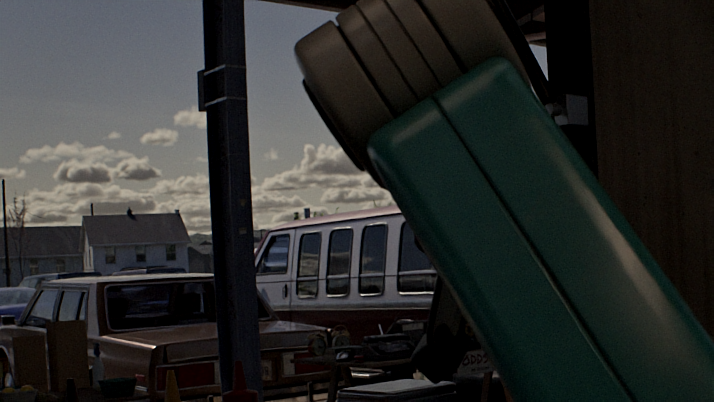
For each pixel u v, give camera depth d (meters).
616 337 0.278
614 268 0.285
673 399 0.268
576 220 0.293
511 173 0.304
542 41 12.007
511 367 0.285
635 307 0.279
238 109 5.674
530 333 0.285
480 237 0.299
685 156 1.434
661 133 1.394
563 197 0.296
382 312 9.292
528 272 0.291
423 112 0.323
